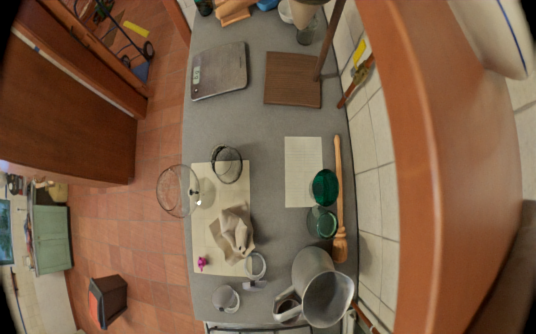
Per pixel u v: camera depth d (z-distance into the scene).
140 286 1.350
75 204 1.452
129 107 1.257
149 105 1.541
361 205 0.505
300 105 0.547
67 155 0.617
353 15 0.403
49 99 0.399
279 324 0.514
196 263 0.513
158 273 1.367
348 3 0.412
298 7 0.275
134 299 1.332
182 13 0.668
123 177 1.290
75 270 1.343
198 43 0.596
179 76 1.564
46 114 0.388
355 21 0.401
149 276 1.365
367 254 0.460
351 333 0.429
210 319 0.493
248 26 0.598
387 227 0.360
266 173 0.539
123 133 1.296
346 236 0.514
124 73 1.090
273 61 0.561
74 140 0.685
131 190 1.454
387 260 0.352
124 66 1.029
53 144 0.476
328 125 0.551
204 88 0.554
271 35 0.591
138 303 1.328
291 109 0.558
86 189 1.469
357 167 0.524
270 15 0.602
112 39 1.712
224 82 0.554
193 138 0.555
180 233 1.407
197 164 0.546
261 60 0.579
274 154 0.544
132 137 1.442
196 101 0.569
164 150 1.486
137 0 1.786
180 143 1.488
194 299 0.500
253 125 0.555
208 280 0.508
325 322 0.324
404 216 0.051
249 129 0.554
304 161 0.540
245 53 0.584
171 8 0.607
